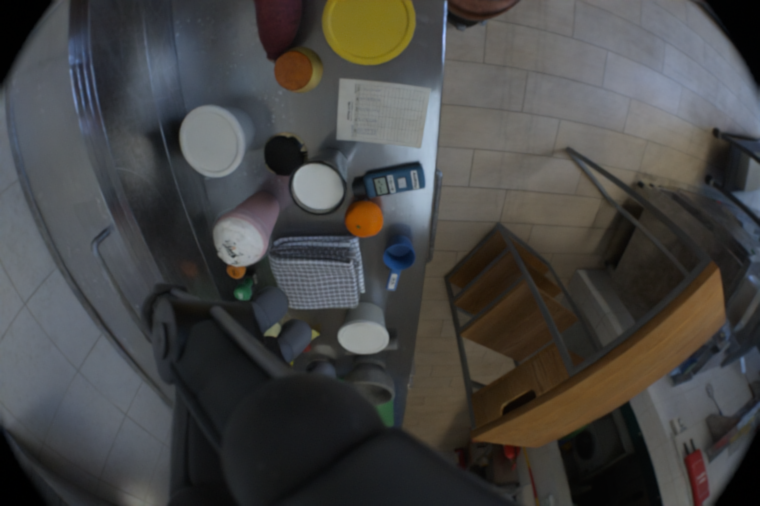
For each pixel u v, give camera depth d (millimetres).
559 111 1144
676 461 642
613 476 2665
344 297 594
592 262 1668
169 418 697
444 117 1217
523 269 1204
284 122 443
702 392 851
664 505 577
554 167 1317
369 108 427
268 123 443
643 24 778
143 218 355
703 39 658
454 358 2307
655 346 644
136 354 495
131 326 430
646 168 1245
